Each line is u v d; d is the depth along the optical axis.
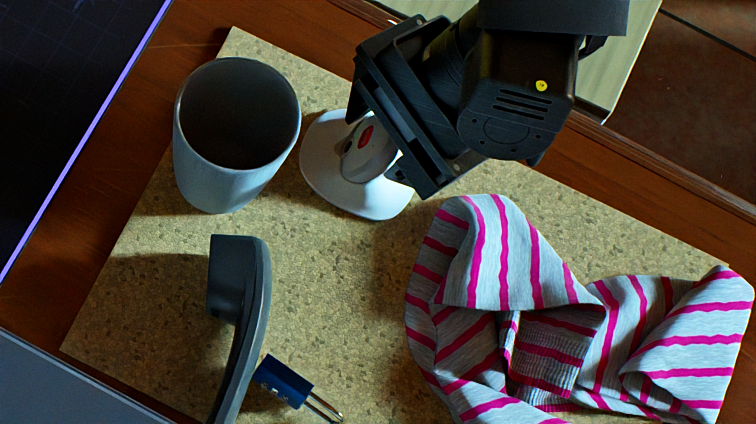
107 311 1.208
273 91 1.162
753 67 2.117
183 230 1.227
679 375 1.188
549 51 1.033
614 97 1.470
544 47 1.035
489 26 1.039
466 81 1.068
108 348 1.201
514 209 1.231
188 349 1.202
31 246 1.225
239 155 1.240
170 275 1.217
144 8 1.277
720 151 2.083
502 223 1.221
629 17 1.492
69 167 1.239
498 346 1.195
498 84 1.020
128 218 1.233
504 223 1.222
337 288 1.217
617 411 1.191
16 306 1.212
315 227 1.230
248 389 1.195
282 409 1.191
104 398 0.602
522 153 1.071
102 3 1.277
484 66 1.027
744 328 1.204
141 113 1.257
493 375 1.187
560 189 1.243
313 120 1.254
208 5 1.283
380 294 1.217
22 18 1.272
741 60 2.119
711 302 1.195
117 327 1.205
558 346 1.182
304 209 1.234
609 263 1.228
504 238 1.216
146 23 1.274
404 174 1.163
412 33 1.157
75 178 1.241
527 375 1.187
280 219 1.231
